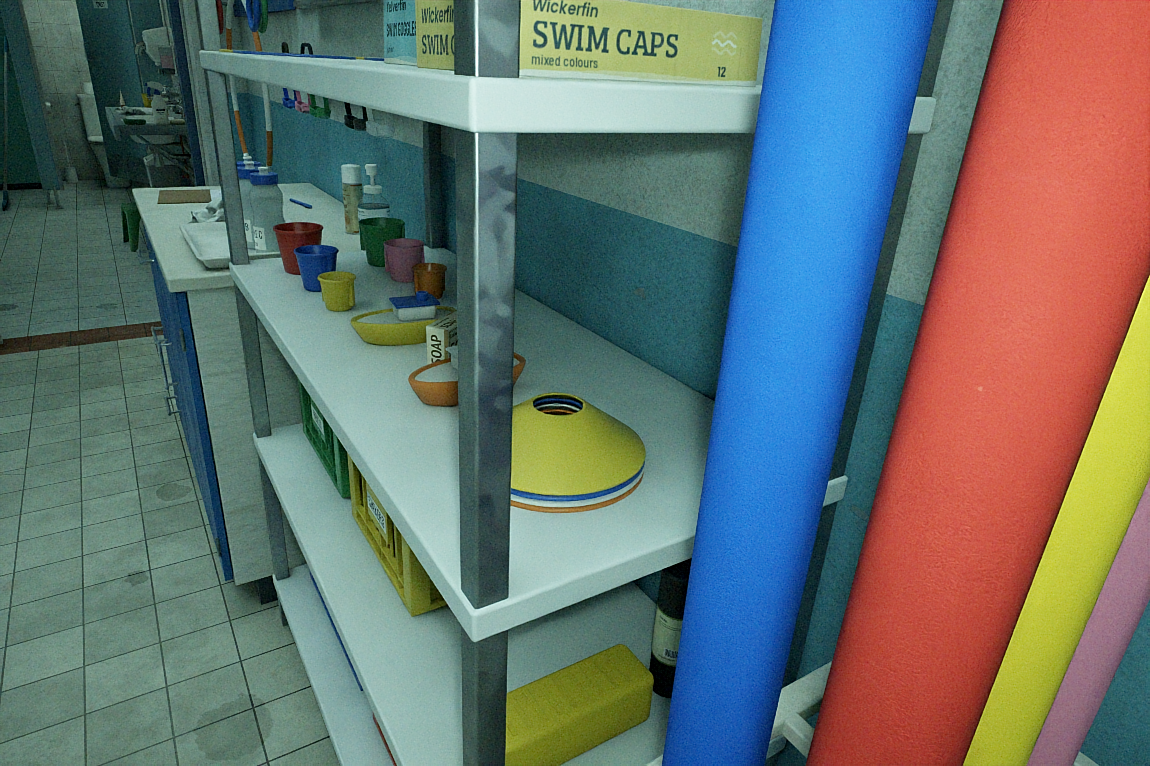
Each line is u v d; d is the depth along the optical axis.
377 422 0.831
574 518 0.675
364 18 1.824
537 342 1.097
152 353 3.257
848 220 0.307
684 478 0.752
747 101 0.511
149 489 2.265
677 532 0.663
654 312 1.023
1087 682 0.420
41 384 2.907
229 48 2.985
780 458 0.354
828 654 0.852
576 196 1.141
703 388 0.961
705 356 0.947
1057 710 0.430
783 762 0.953
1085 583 0.333
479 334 0.467
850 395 0.725
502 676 0.599
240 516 1.703
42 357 3.152
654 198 0.980
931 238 0.657
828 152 0.297
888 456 0.303
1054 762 0.446
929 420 0.271
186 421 2.076
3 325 3.474
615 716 0.881
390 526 1.108
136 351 3.268
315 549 1.213
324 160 2.377
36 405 2.740
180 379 1.941
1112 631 0.405
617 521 0.674
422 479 0.723
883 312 0.712
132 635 1.704
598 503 0.692
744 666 0.406
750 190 0.330
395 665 0.991
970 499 0.265
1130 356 0.292
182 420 2.325
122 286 4.123
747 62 0.597
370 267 1.435
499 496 0.526
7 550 1.961
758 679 0.410
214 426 1.594
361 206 1.701
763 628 0.394
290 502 1.335
